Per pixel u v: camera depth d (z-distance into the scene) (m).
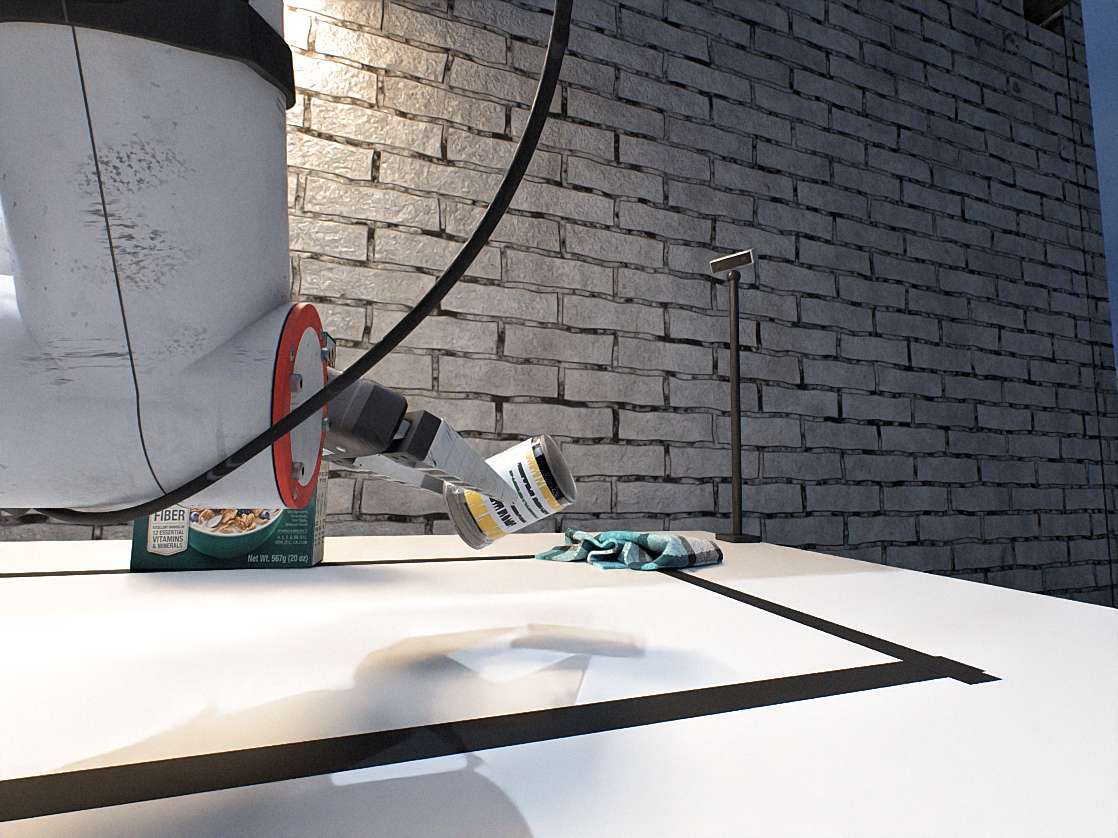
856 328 1.597
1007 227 1.884
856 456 1.552
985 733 0.249
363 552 0.768
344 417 0.274
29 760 0.210
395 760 0.217
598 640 0.380
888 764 0.220
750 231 1.495
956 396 1.717
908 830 0.179
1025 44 2.023
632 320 1.344
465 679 0.304
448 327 1.186
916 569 1.592
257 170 0.161
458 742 0.232
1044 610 0.492
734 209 1.483
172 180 0.143
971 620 0.453
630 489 1.300
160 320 0.150
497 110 1.272
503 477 0.376
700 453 1.376
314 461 0.216
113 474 0.159
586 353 1.293
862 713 0.269
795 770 0.215
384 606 0.464
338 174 1.136
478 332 1.208
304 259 1.099
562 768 0.213
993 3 1.978
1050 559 1.803
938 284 1.736
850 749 0.232
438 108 1.223
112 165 0.136
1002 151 1.914
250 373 0.162
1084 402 1.945
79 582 0.533
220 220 0.154
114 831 0.171
